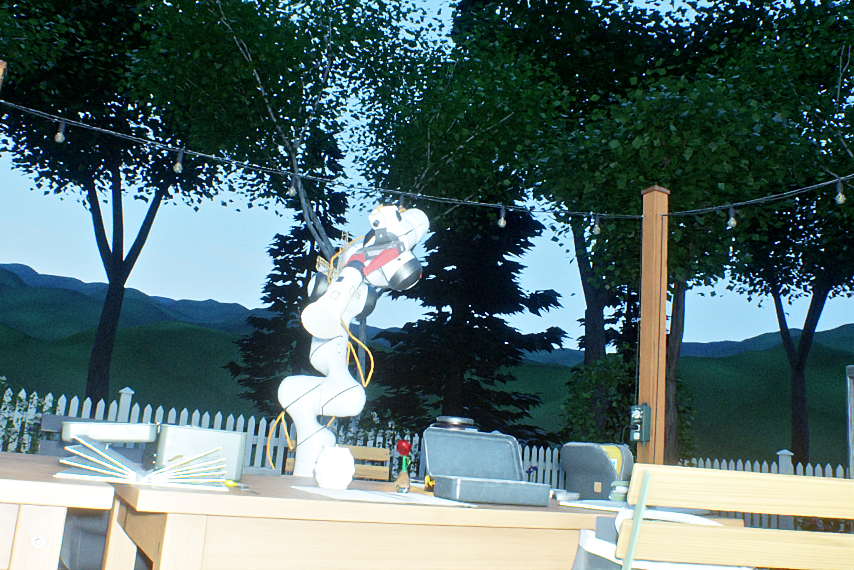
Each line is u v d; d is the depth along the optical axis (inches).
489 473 59.01
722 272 273.16
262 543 42.09
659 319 139.35
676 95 230.66
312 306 56.75
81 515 72.33
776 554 38.23
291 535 43.00
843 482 37.00
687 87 245.12
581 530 48.91
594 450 70.14
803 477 37.11
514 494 53.71
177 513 39.76
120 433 48.80
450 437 59.55
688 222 269.96
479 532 49.30
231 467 51.51
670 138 233.93
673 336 266.42
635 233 261.42
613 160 252.52
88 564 69.91
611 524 48.69
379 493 52.94
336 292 59.16
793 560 38.34
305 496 44.03
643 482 36.47
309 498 42.70
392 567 45.82
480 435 60.64
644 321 142.03
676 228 262.49
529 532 51.28
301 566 43.00
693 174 239.59
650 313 140.94
